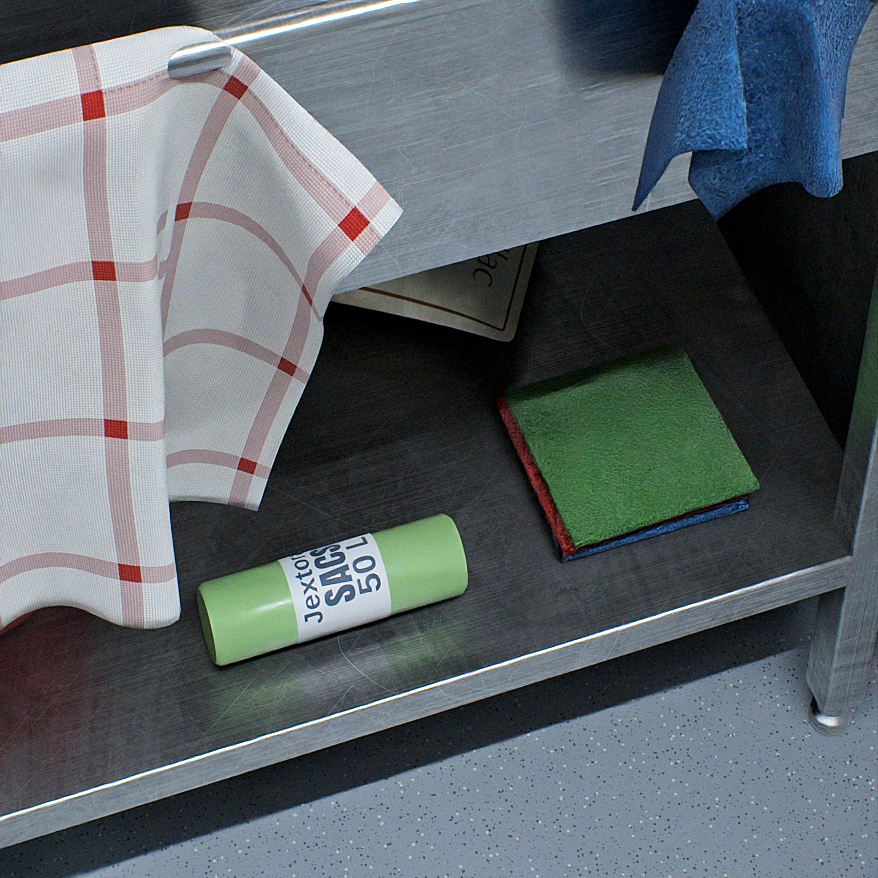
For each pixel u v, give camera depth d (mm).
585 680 2058
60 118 1251
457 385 1979
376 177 1447
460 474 1922
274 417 1483
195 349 1445
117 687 1794
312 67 1379
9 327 1319
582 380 1944
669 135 1378
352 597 1796
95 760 1755
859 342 1951
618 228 2091
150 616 1437
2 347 1326
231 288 1417
